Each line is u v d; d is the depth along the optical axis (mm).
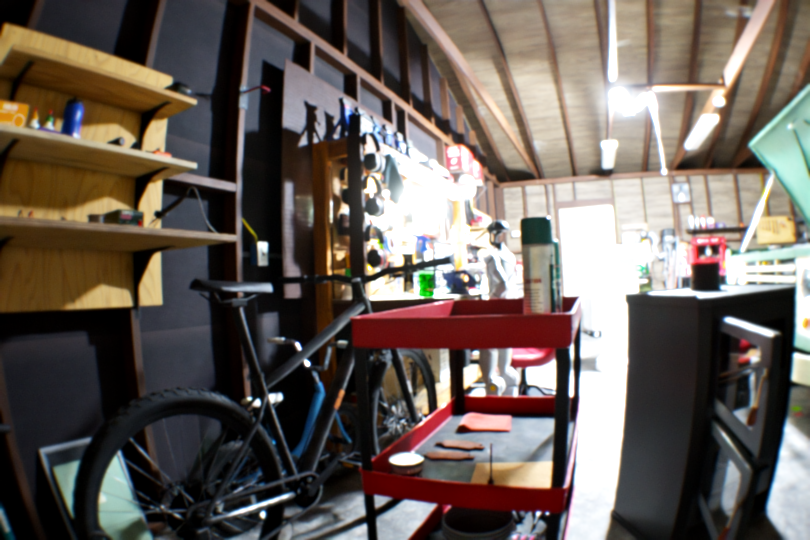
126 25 1453
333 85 3044
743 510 630
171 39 1705
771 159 2478
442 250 3834
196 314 1888
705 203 6311
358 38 3411
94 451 802
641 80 4866
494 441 1237
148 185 1464
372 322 938
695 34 3731
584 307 6879
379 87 3527
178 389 1052
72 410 1246
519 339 814
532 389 3345
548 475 948
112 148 1144
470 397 1582
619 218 6978
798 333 1526
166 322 1725
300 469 1409
